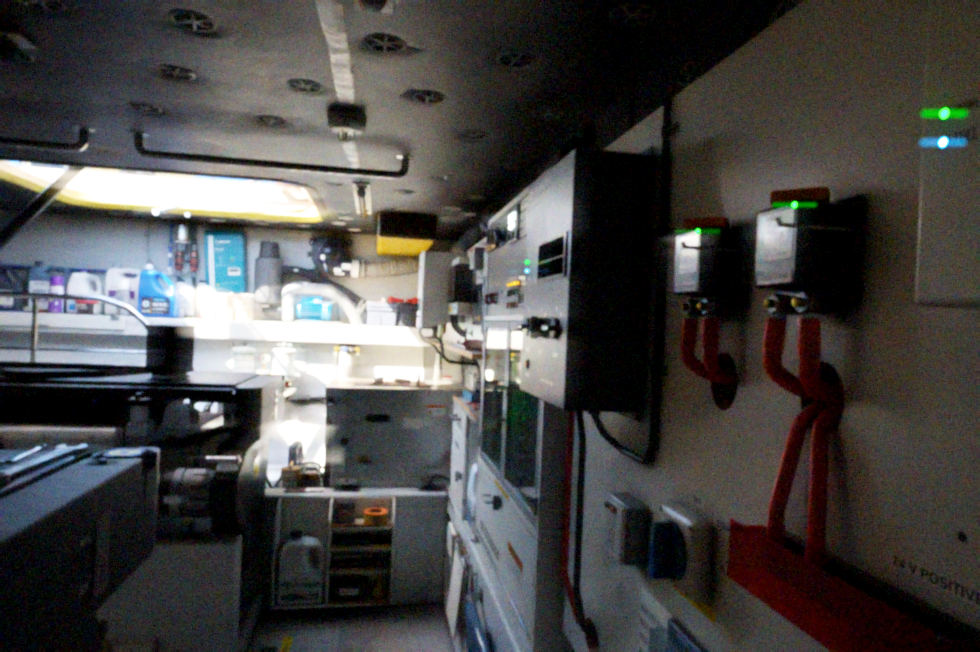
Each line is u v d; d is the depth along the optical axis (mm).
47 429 2108
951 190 391
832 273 561
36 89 1569
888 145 531
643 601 955
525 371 1209
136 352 2970
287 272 3821
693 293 739
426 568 2835
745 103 743
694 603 810
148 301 3492
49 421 2205
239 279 3775
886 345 524
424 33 1176
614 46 1195
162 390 2242
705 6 1038
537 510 1385
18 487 912
